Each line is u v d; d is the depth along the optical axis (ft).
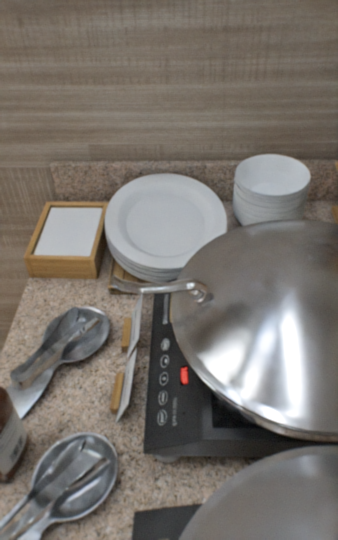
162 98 3.426
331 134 3.547
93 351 2.800
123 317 3.068
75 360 2.759
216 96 3.397
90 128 3.609
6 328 5.254
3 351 2.911
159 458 2.367
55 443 2.482
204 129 3.567
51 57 3.278
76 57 3.269
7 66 3.336
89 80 3.368
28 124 3.615
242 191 3.292
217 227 3.272
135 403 2.629
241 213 3.410
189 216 3.457
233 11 3.033
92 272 3.276
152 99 3.435
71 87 3.408
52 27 3.151
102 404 2.632
